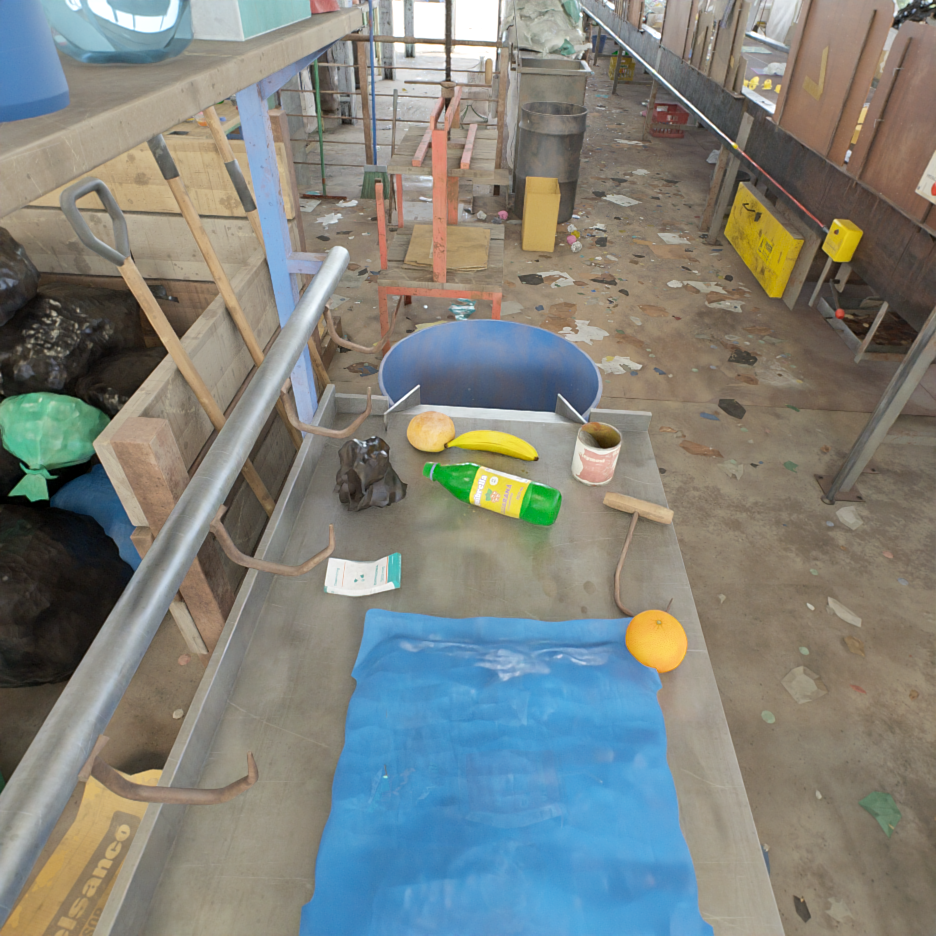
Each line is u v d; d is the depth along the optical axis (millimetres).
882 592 1907
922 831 1386
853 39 2423
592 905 538
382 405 1146
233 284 1485
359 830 603
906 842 1368
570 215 4368
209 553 1234
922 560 2014
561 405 1261
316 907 555
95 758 361
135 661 399
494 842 569
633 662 738
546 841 576
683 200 4845
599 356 2951
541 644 762
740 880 599
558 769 623
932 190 1573
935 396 2778
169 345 1154
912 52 2067
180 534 466
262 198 822
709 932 542
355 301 3312
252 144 778
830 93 2594
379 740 676
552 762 628
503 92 4310
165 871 589
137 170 1744
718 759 688
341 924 540
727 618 1813
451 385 1804
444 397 1821
